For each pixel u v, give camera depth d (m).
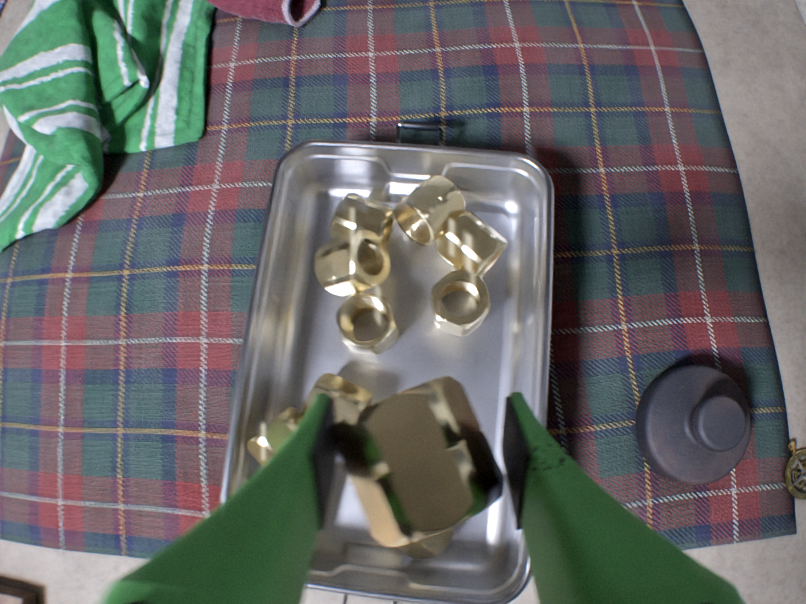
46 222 0.337
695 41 0.364
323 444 0.110
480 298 0.287
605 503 0.080
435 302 0.289
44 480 0.309
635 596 0.060
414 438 0.108
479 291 0.288
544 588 0.082
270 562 0.073
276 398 0.309
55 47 0.345
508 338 0.314
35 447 0.315
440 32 0.375
